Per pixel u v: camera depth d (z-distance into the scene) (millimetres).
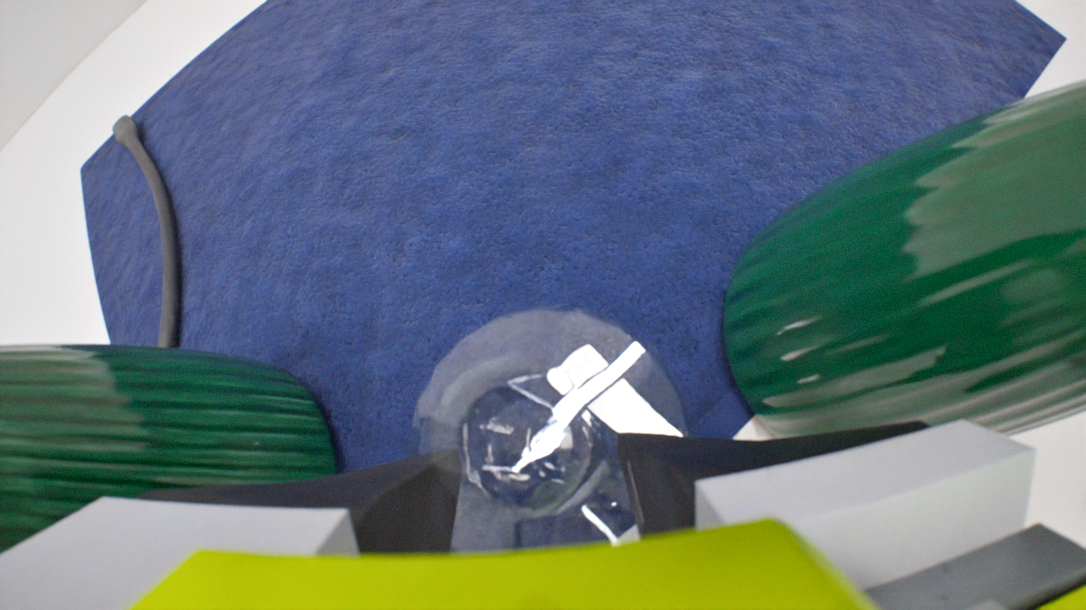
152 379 82
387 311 147
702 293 135
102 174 202
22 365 59
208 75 213
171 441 78
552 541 117
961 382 56
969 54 154
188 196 181
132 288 168
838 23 167
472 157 163
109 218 188
